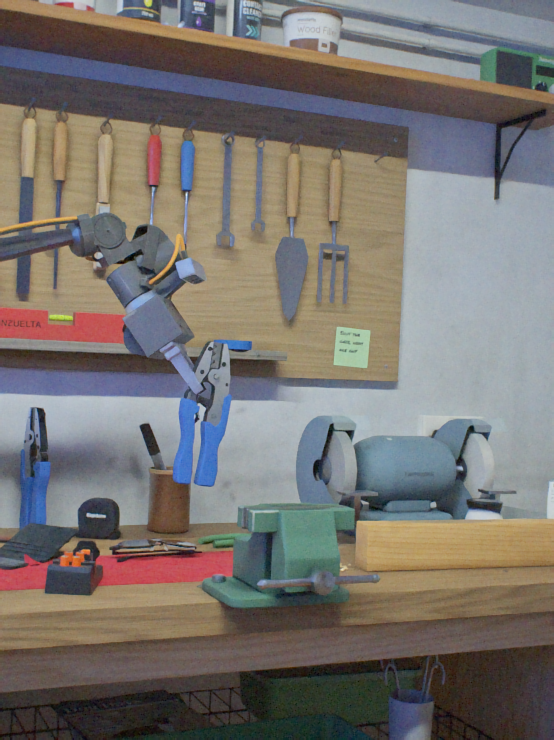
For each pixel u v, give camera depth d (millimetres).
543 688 1767
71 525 1883
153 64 1887
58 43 1784
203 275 1567
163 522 1829
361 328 2091
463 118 2191
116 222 1522
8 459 1837
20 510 1789
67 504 1880
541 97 2035
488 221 2232
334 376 2068
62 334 1810
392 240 2115
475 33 2178
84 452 1890
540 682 1775
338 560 1292
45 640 1245
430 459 1831
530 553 1661
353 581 1275
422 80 1925
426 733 1581
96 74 1882
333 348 2066
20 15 1644
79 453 1887
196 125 1941
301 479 1864
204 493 1984
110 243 1519
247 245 1987
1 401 1827
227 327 1974
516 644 1567
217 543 1711
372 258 2097
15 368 1835
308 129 2034
